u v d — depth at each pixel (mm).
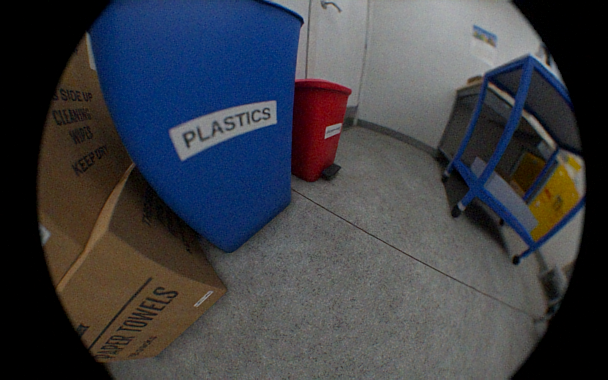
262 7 52
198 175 145
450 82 496
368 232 371
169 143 89
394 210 442
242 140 184
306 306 214
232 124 154
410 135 1142
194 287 126
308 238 352
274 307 206
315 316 197
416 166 771
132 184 78
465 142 404
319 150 440
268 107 188
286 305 213
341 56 608
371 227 385
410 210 442
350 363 100
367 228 382
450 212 427
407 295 209
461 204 350
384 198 492
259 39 94
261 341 138
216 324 140
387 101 1098
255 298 215
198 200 159
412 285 227
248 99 152
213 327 131
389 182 582
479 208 440
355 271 280
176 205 128
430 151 1057
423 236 345
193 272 143
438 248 298
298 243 339
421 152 1073
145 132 55
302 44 370
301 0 167
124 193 54
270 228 368
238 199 237
